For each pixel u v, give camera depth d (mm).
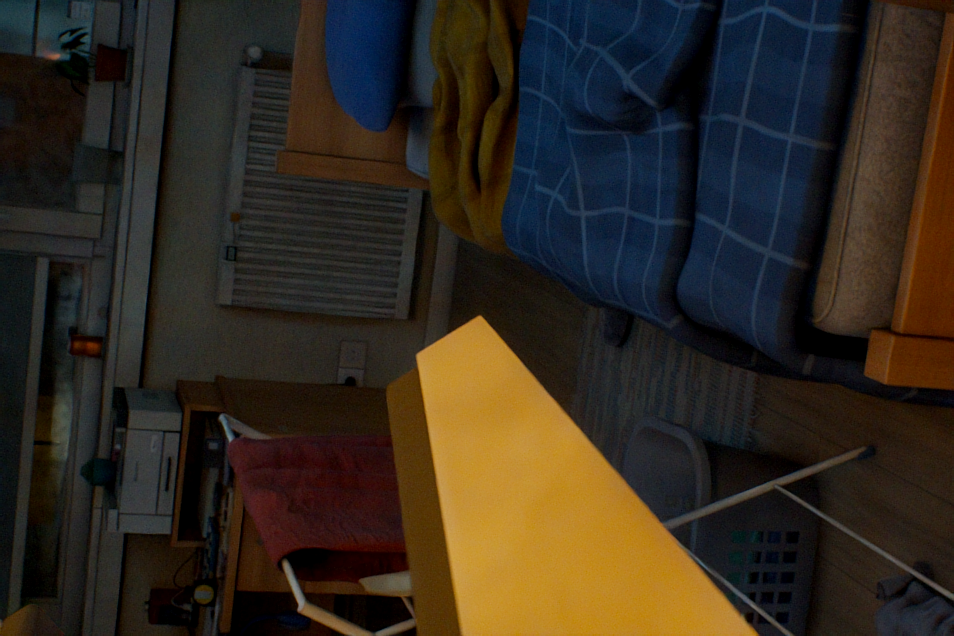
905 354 1501
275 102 4515
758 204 1609
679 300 1763
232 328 4713
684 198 1758
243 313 4713
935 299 1512
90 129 4615
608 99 1832
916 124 1501
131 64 4491
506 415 55
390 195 4661
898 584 2185
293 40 4598
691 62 1749
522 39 2497
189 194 4601
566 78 1969
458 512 51
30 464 4582
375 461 1882
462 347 63
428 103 2988
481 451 54
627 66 1799
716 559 2442
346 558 1619
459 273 4809
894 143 1499
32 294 4496
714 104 1735
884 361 1505
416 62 2953
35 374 4536
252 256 4583
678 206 1755
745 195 1639
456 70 2670
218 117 4581
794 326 1533
